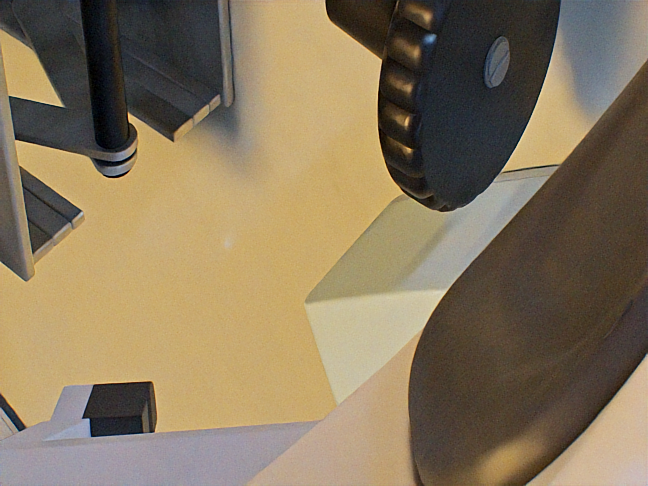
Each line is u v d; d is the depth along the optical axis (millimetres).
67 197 544
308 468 82
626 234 72
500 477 63
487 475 63
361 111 414
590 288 72
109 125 416
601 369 61
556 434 61
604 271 72
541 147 373
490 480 63
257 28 430
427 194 308
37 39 462
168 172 492
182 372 541
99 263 549
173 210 500
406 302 358
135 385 238
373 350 375
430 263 362
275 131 444
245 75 443
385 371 85
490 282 79
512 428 63
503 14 308
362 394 85
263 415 515
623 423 58
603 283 71
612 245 73
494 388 67
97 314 566
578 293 73
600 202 77
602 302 69
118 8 465
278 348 492
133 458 184
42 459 185
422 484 71
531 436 62
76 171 532
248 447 184
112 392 236
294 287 471
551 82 362
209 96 447
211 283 503
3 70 370
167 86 451
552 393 62
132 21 463
